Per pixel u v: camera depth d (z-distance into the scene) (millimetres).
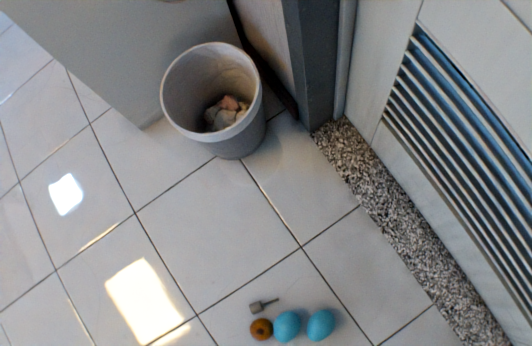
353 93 852
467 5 361
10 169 1068
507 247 607
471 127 504
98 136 1068
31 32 565
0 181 1061
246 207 982
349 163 987
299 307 907
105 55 735
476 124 517
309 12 539
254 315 909
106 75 785
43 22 567
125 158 1043
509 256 602
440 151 670
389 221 940
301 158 1004
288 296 916
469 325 851
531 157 408
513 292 686
